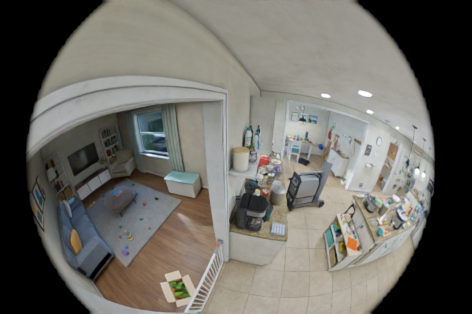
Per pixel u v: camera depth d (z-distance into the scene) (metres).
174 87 0.282
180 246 1.765
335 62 0.410
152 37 0.154
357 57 0.228
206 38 0.346
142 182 3.373
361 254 0.763
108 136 3.023
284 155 5.285
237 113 0.969
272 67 0.864
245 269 1.453
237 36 0.400
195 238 1.949
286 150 5.609
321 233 1.836
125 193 2.251
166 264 1.412
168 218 2.298
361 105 1.242
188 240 1.896
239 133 1.128
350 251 0.883
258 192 1.593
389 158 2.476
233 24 0.295
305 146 5.482
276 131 2.972
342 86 0.804
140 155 3.519
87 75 0.069
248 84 1.251
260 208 1.032
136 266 1.211
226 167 0.852
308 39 0.301
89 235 0.969
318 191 2.433
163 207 2.547
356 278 0.679
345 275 0.872
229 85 0.698
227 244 1.305
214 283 1.238
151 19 0.115
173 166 3.166
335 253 1.298
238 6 0.178
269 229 1.190
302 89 1.697
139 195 2.813
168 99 0.284
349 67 0.374
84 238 0.851
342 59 0.334
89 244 0.755
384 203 0.856
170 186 2.926
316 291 0.868
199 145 2.763
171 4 0.121
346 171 3.233
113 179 3.367
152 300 0.776
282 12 0.175
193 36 0.278
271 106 1.415
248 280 1.283
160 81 0.224
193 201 2.817
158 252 1.577
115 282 0.748
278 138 3.031
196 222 2.279
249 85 1.313
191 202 2.784
